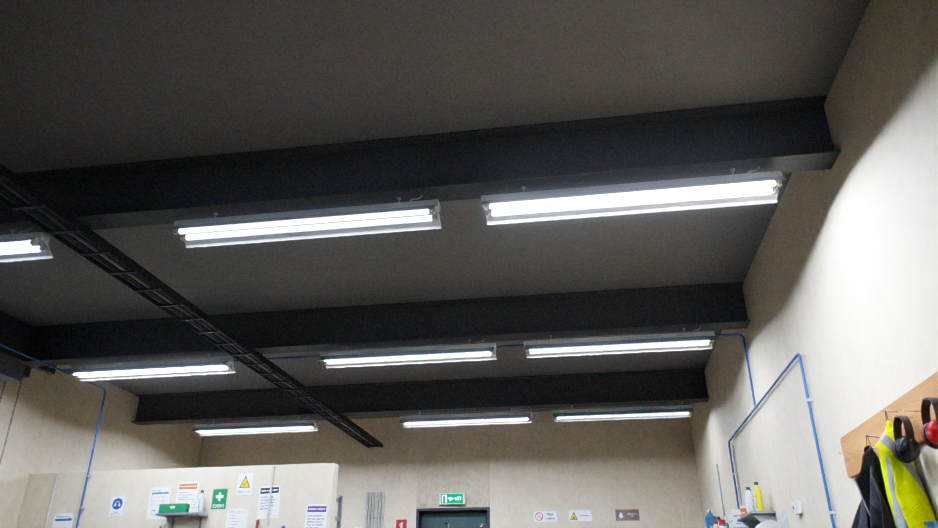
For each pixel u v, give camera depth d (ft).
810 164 12.691
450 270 19.489
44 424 25.612
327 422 35.178
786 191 15.587
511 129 13.626
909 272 10.128
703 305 20.333
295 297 21.188
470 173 13.626
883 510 10.056
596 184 13.274
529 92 12.717
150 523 23.419
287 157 14.457
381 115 13.309
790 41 11.594
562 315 20.874
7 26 11.294
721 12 11.021
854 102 11.632
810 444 15.170
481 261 18.980
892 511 10.078
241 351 21.302
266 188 14.234
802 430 15.659
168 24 11.237
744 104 12.992
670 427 32.534
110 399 29.206
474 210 16.520
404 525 32.654
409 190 13.457
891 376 10.959
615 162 13.226
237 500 23.264
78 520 23.672
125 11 10.997
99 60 11.981
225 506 23.240
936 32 8.987
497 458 33.194
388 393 29.385
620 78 12.386
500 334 20.674
